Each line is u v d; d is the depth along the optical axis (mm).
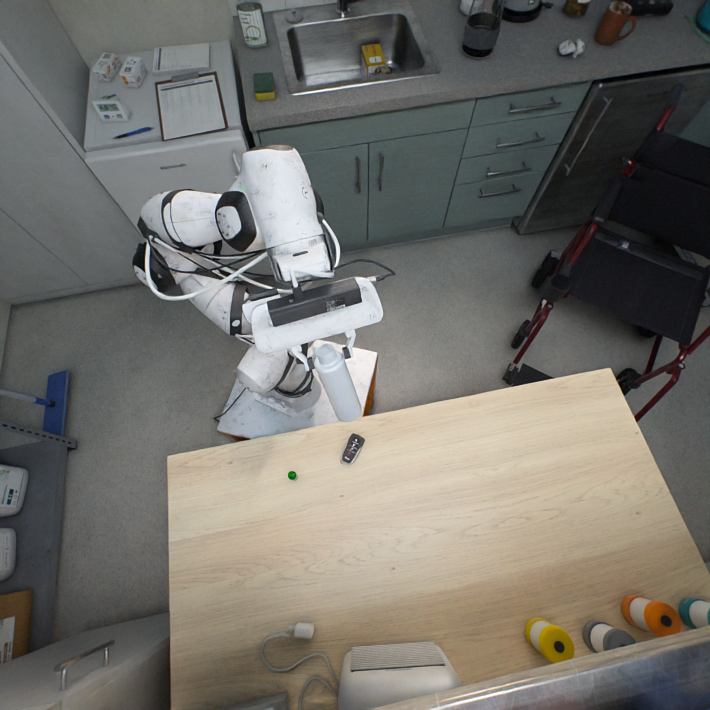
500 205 1975
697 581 912
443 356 1946
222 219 588
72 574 1608
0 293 1985
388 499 989
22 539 1568
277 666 862
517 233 2225
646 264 1552
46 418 1831
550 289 1430
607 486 993
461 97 1361
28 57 1200
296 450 1039
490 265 2145
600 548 940
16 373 1946
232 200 554
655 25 1449
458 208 1936
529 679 395
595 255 1567
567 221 2141
